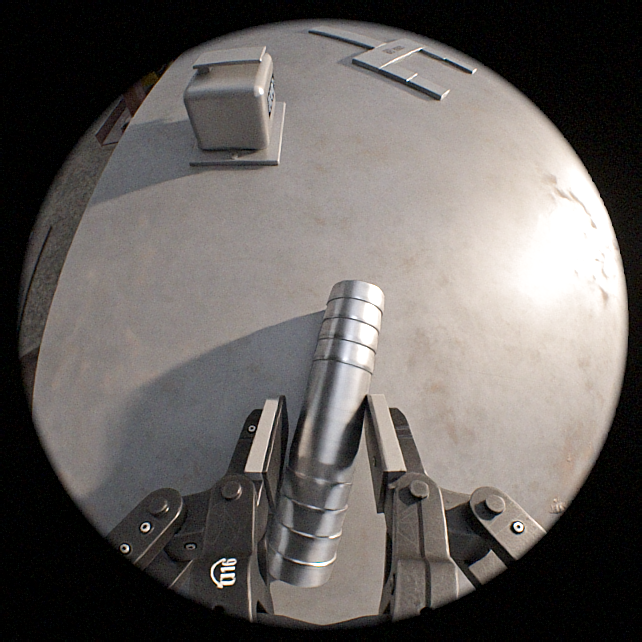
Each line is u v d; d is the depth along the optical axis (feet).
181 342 0.416
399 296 0.464
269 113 0.492
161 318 0.427
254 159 0.535
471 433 0.395
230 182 0.528
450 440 0.390
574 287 0.497
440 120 0.643
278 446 0.297
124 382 0.390
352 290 0.367
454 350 0.437
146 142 0.564
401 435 0.290
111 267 0.452
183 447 0.367
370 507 0.355
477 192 0.561
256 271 0.464
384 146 0.589
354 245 0.493
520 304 0.474
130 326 0.419
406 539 0.176
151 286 0.444
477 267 0.494
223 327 0.428
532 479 0.374
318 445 0.301
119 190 0.512
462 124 0.646
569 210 0.574
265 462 0.248
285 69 0.690
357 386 0.330
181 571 0.198
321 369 0.341
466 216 0.534
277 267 0.469
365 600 0.311
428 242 0.505
